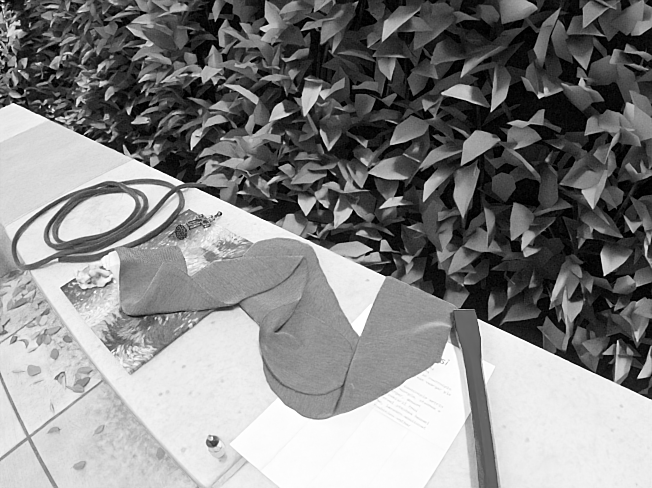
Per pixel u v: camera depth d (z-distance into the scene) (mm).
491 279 717
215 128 764
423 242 638
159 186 585
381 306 365
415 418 277
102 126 1126
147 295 350
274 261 403
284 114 607
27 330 1076
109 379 316
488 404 267
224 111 739
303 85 602
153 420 284
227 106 679
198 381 314
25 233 507
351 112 612
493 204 547
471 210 675
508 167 589
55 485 704
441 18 430
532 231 476
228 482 246
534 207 547
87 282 391
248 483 245
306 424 278
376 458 254
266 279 391
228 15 668
